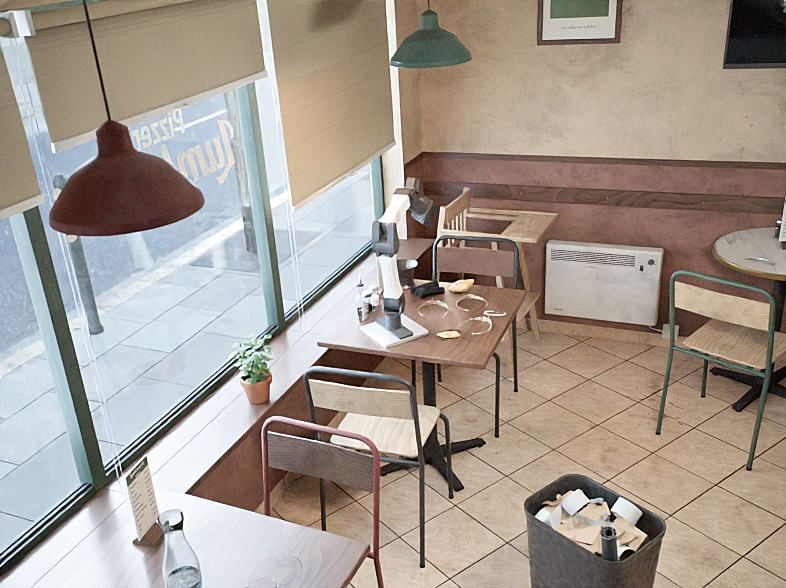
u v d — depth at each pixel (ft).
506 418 13.250
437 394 14.094
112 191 4.941
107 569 7.263
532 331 15.913
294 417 12.004
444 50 9.454
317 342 10.916
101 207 4.920
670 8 12.681
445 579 10.150
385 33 13.539
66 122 7.516
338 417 13.369
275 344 11.777
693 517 10.798
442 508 11.365
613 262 14.386
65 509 8.573
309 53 11.359
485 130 14.735
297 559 7.157
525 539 10.673
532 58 13.869
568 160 14.286
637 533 8.378
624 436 12.542
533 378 14.312
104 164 5.052
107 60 7.892
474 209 14.959
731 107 12.875
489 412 13.453
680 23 12.705
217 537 7.513
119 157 5.080
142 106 8.401
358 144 13.065
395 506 11.488
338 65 12.162
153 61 8.477
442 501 11.501
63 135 7.501
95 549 8.100
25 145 7.131
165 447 9.613
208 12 9.216
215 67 9.434
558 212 14.766
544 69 13.857
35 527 8.305
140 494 7.381
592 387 13.886
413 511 11.359
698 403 13.191
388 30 13.740
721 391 13.453
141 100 8.378
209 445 9.571
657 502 11.119
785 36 11.972
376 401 9.546
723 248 12.595
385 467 12.149
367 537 10.960
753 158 13.037
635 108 13.486
